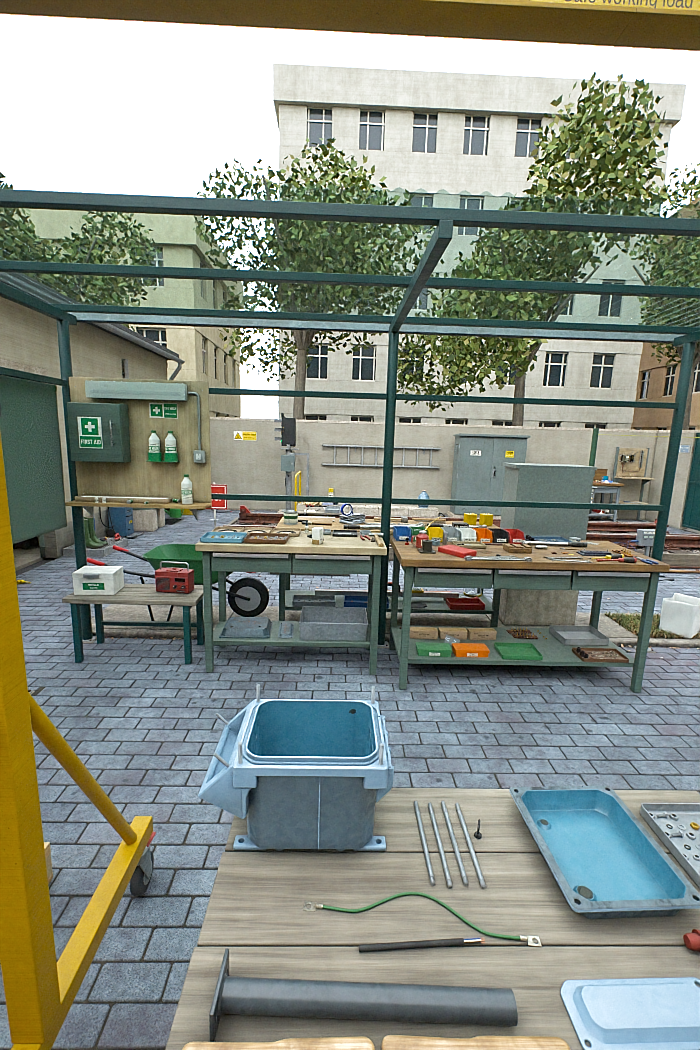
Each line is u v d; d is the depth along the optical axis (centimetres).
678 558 627.1
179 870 173.5
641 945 93.5
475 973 87.3
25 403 289.9
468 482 941.3
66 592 464.0
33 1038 103.0
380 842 114.3
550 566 285.7
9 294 264.6
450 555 295.0
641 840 113.2
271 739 129.7
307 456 922.6
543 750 247.2
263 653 347.1
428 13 71.5
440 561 283.6
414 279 224.2
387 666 333.0
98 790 128.9
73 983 116.0
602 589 293.6
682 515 914.5
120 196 166.5
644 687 315.6
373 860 110.0
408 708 281.8
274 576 536.5
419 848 113.6
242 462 982.6
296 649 355.4
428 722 268.7
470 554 292.5
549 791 126.2
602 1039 77.5
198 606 351.1
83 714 266.6
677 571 597.7
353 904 99.5
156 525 768.4
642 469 987.0
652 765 237.9
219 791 104.9
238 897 100.3
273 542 301.9
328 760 105.6
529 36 75.0
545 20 72.1
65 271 238.1
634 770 234.1
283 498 342.5
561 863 110.1
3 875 95.2
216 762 114.8
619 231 175.1
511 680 318.6
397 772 228.5
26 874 96.0
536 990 84.9
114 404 313.3
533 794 126.0
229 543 300.8
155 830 190.6
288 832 108.7
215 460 980.6
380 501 344.5
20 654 92.6
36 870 99.3
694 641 381.6
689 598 407.9
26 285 468.2
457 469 939.6
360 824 109.0
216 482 989.0
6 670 88.7
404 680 301.8
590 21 72.1
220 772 105.7
